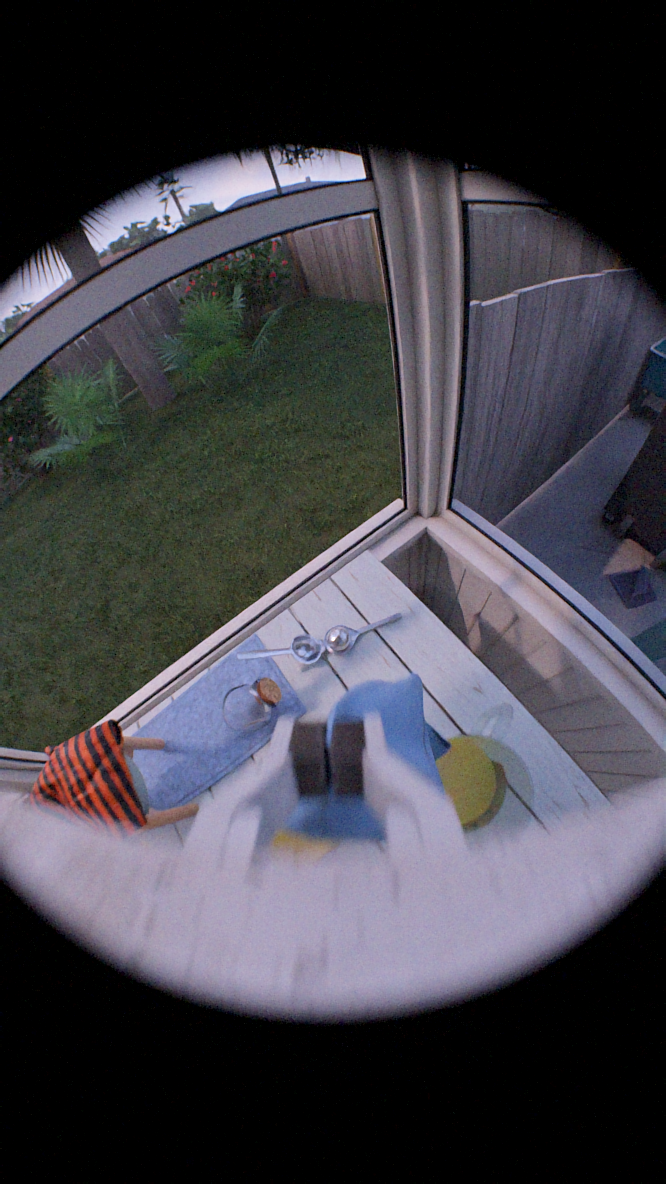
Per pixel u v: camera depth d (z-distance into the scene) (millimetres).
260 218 206
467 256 269
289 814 70
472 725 412
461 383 438
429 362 416
